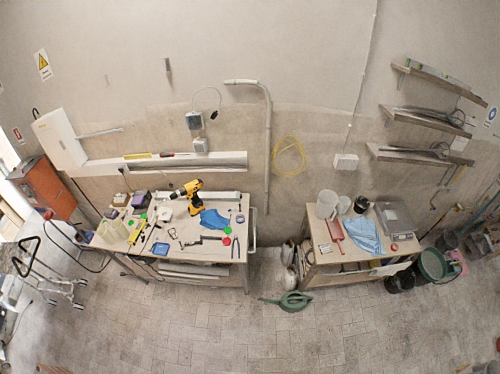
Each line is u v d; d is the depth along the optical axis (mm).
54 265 1598
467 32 430
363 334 1316
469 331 1014
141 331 1315
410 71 580
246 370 1170
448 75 626
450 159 1064
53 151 901
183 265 1553
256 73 801
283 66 774
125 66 713
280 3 562
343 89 836
